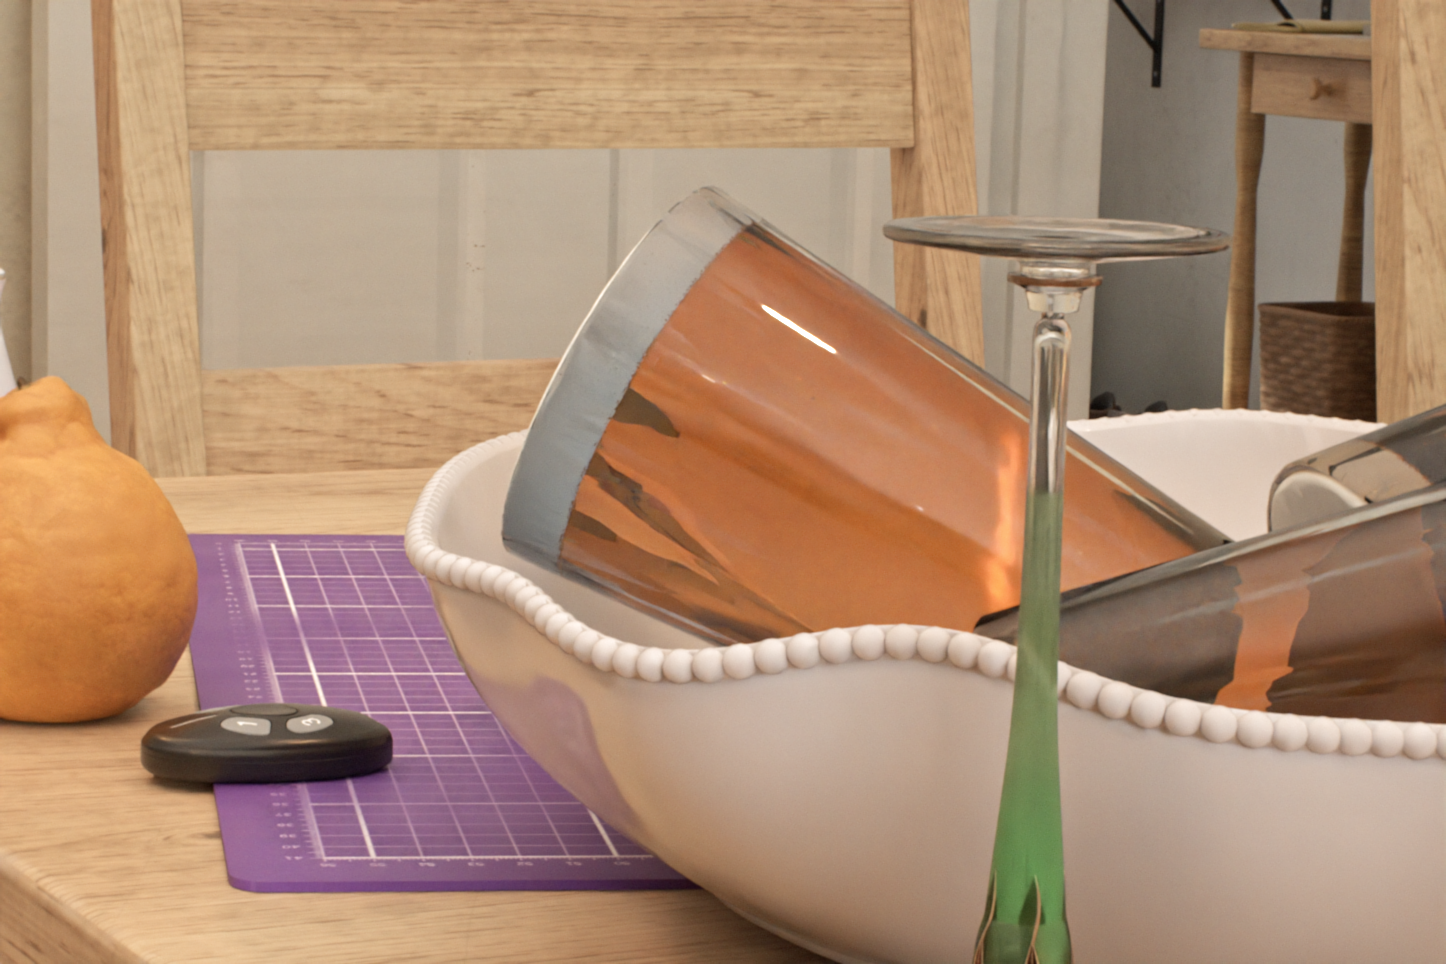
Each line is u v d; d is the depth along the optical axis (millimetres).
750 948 763
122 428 1619
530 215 3179
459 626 736
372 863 813
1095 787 636
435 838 836
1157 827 635
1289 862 637
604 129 1719
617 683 674
